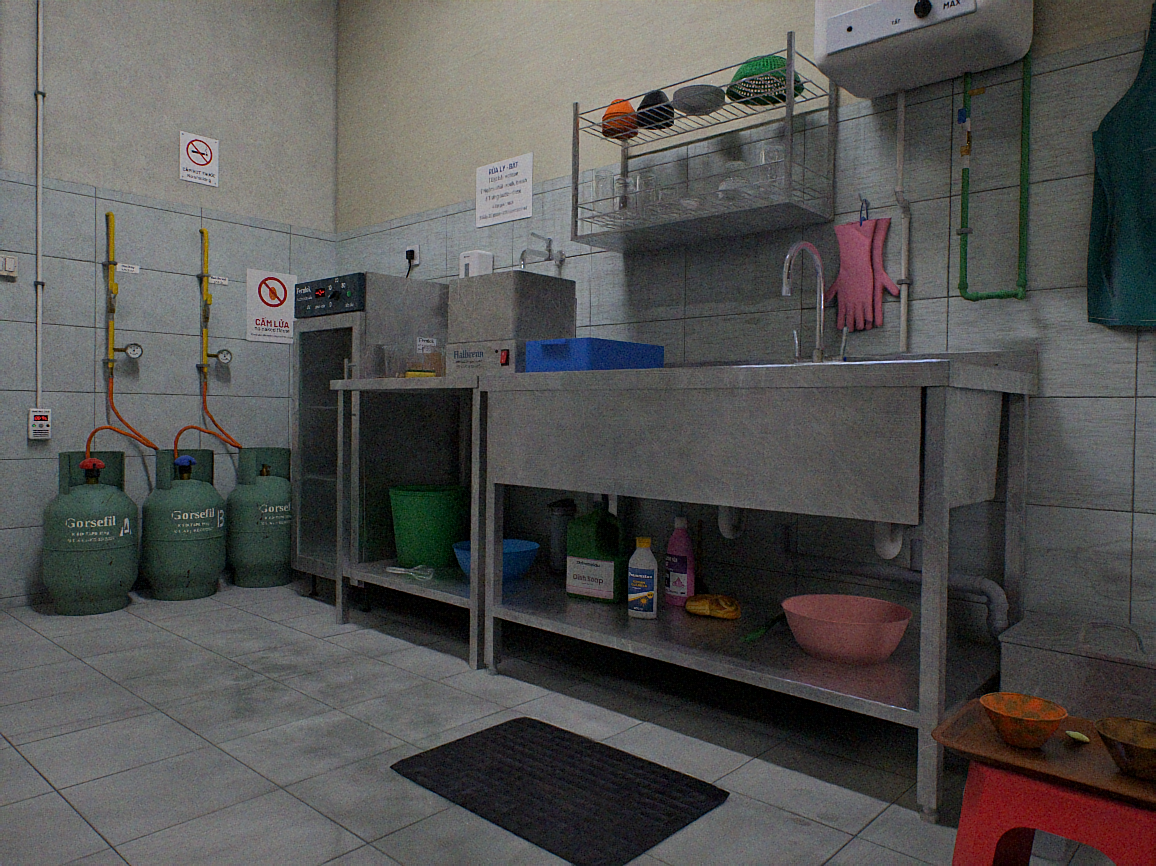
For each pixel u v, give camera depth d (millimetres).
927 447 1505
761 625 2041
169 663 2383
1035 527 1928
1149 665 1477
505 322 2506
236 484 3618
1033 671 1606
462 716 2003
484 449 2362
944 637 1510
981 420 1738
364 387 2695
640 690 2210
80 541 2874
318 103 3870
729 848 1410
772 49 2384
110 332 3176
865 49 1899
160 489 3169
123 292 3259
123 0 3235
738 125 2461
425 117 3483
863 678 1712
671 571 2351
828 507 1618
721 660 1824
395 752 1785
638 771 1695
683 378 1842
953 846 1427
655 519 2674
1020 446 1894
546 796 1578
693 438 1831
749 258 2438
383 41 3686
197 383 3483
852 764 1759
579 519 2416
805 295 2317
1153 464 1774
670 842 1427
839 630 1770
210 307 3516
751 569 2437
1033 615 1818
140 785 1612
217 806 1531
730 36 2478
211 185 3503
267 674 2298
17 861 1337
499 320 2524
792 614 1852
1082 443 1863
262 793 1586
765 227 2345
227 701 2081
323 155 3895
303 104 3814
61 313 3101
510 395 2231
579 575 2400
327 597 3252
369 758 1752
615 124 2544
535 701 2114
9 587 2997
